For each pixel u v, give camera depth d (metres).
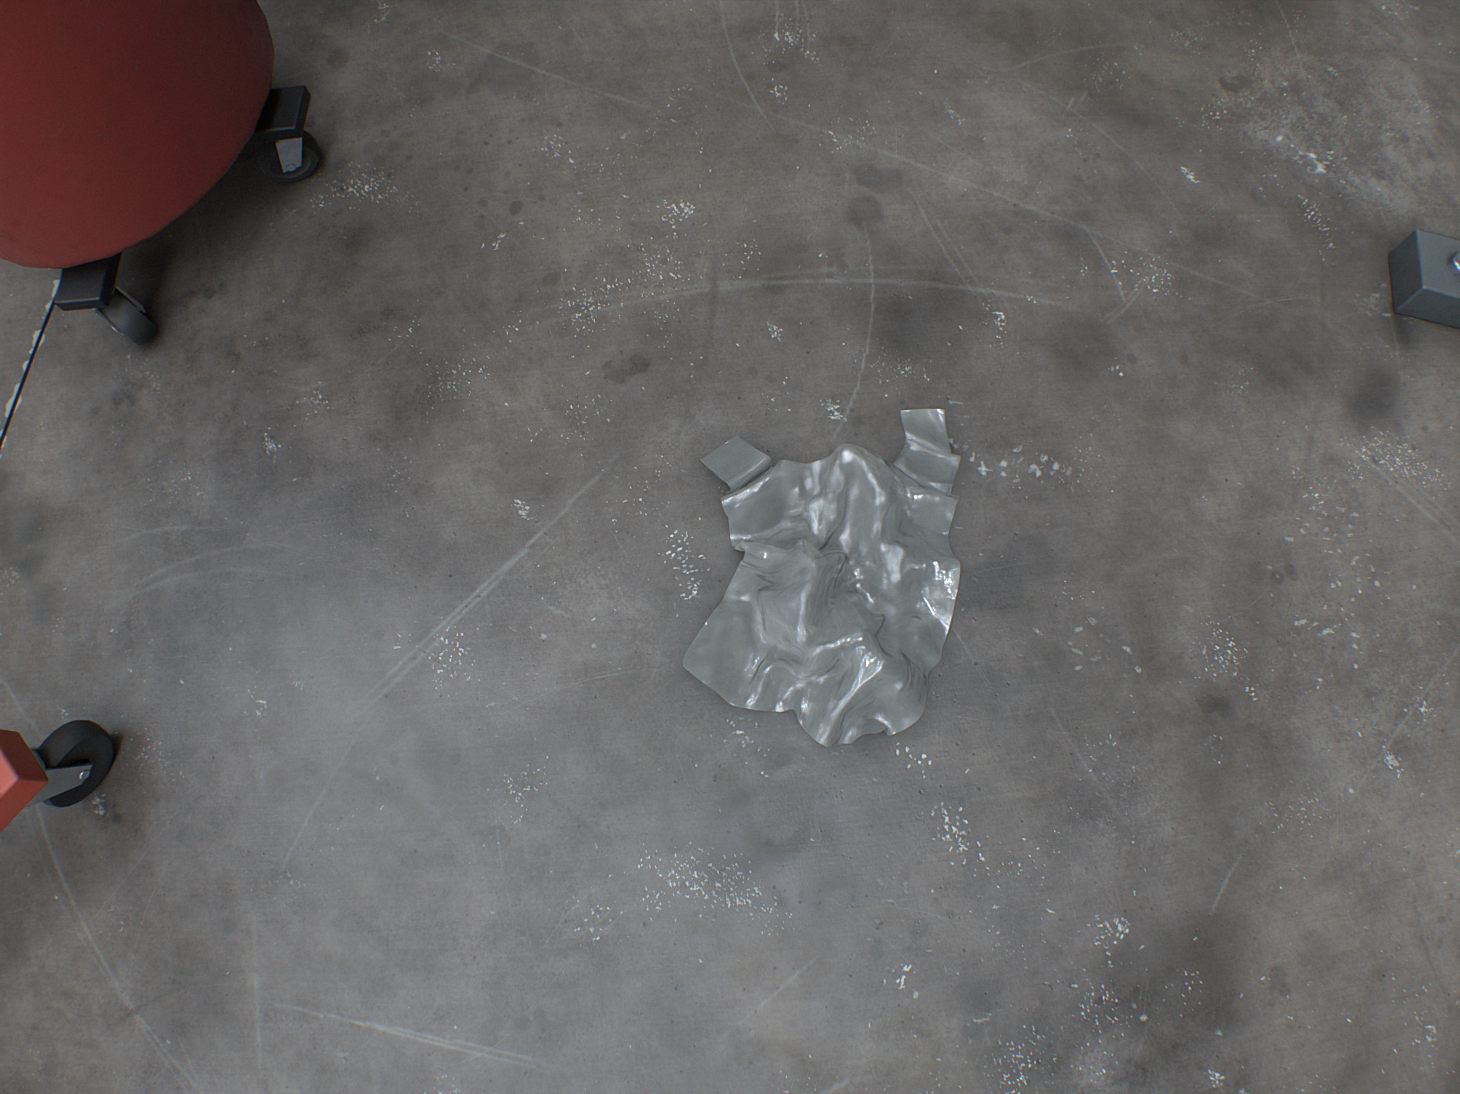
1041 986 0.809
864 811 0.855
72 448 0.969
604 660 0.896
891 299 0.989
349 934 0.833
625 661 0.896
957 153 1.038
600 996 0.816
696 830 0.854
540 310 0.994
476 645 0.903
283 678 0.897
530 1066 0.800
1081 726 0.870
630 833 0.854
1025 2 1.100
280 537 0.935
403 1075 0.798
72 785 0.819
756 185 1.030
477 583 0.918
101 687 0.897
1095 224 1.011
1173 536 0.916
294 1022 0.811
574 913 0.836
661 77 1.074
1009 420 0.951
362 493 0.945
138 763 0.877
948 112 1.053
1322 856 0.829
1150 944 0.815
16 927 0.833
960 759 0.865
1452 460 0.931
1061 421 0.950
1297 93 1.062
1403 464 0.931
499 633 0.905
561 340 0.984
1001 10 1.096
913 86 1.064
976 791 0.857
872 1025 0.805
